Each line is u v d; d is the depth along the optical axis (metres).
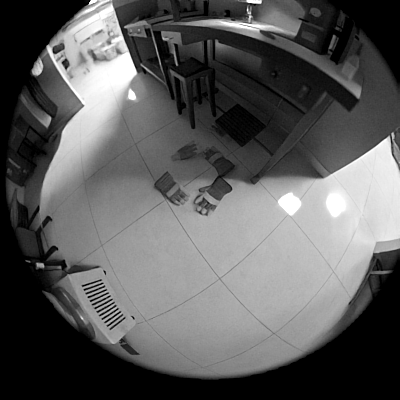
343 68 0.159
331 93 0.189
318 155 0.819
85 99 1.499
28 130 0.695
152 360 0.274
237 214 0.783
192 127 1.059
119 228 0.743
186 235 0.735
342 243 0.645
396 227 0.537
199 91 1.059
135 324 0.456
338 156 0.673
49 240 0.626
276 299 0.547
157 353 0.336
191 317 0.518
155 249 0.697
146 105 1.253
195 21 0.421
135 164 0.947
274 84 0.311
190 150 0.958
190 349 0.389
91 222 0.748
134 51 1.344
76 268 0.577
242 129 0.939
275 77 0.291
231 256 0.680
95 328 0.203
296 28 0.398
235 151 0.978
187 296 0.580
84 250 0.653
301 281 0.579
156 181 0.823
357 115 0.435
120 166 0.942
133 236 0.725
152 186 0.869
